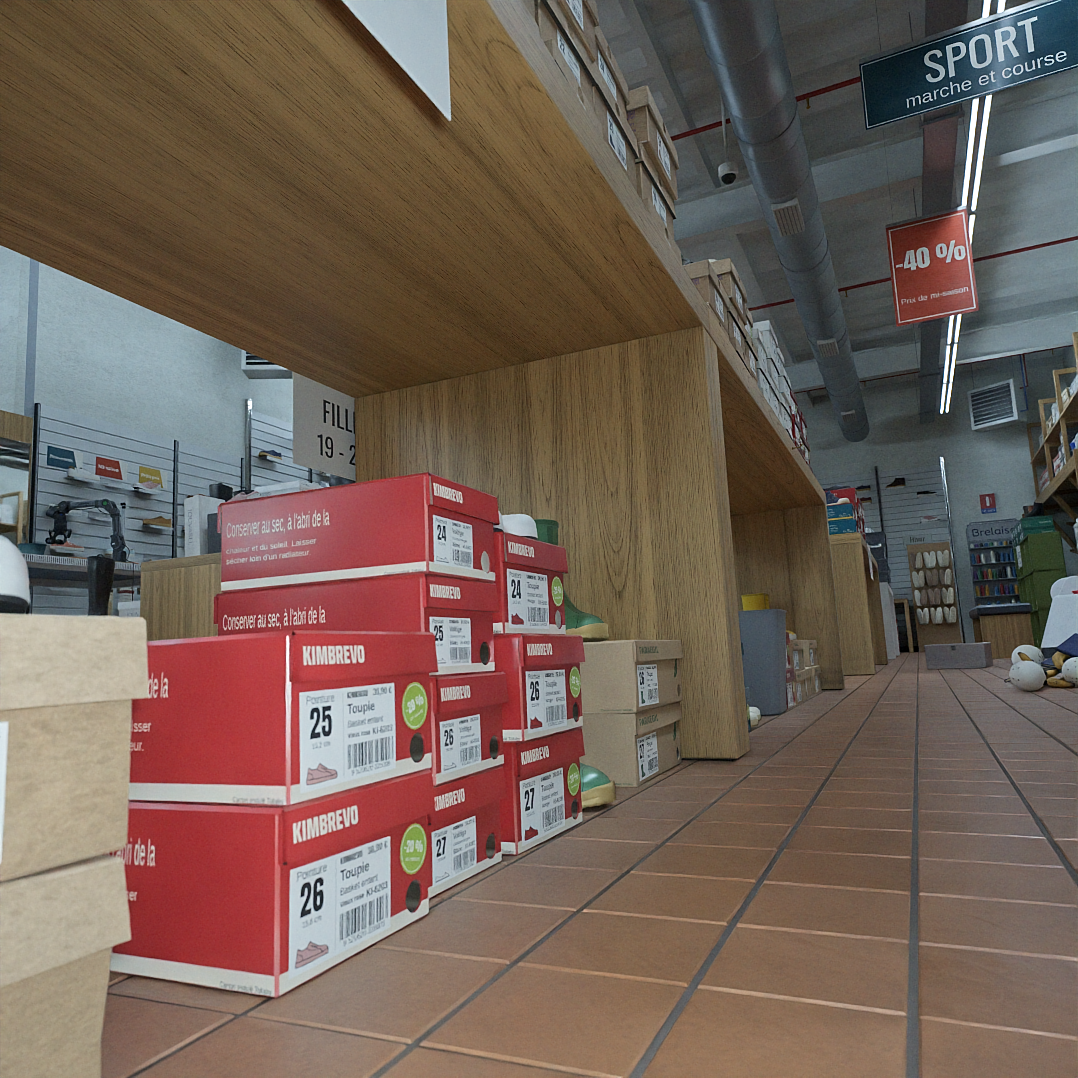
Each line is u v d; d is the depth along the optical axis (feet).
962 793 3.205
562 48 3.309
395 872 1.859
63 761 1.154
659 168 4.589
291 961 1.547
